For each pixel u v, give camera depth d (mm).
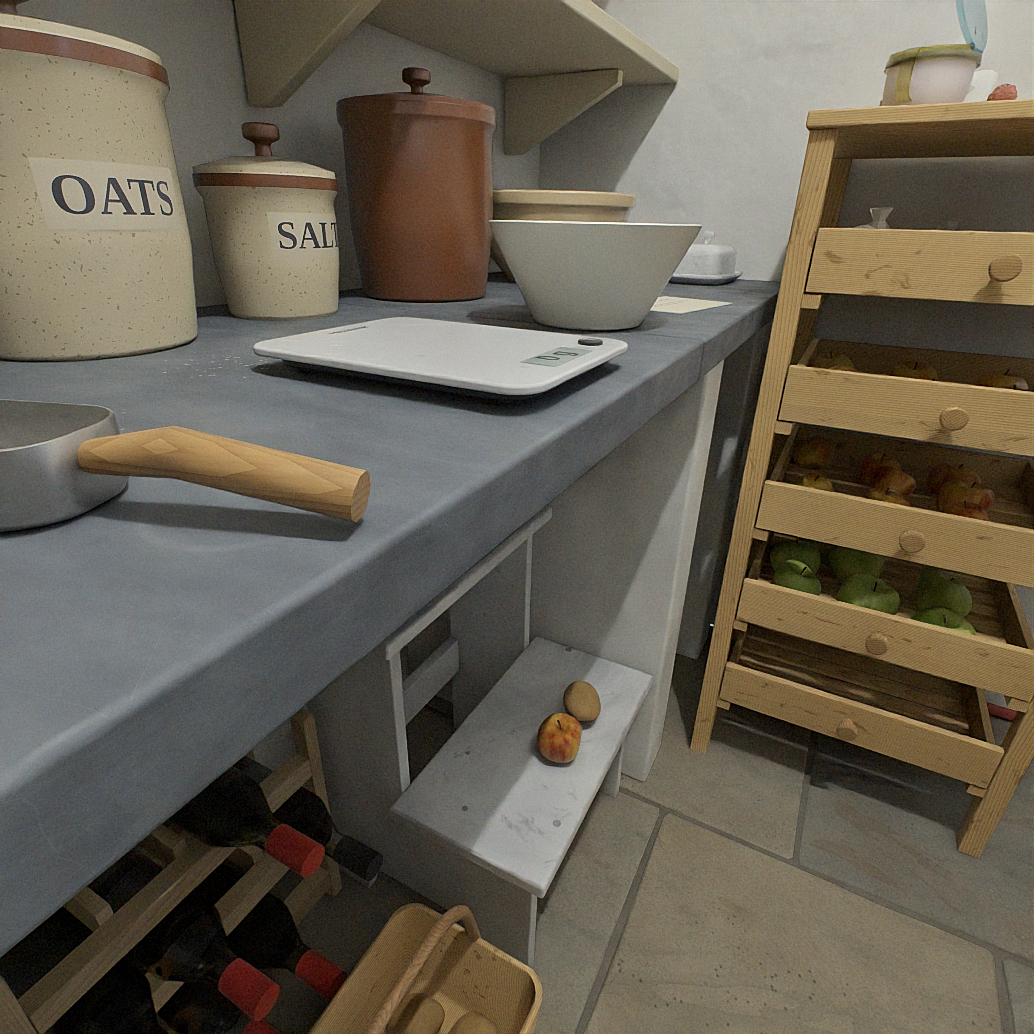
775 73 1065
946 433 778
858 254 752
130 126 413
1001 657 847
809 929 874
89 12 557
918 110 671
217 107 679
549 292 580
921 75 714
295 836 623
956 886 935
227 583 180
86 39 376
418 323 510
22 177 381
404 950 766
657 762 1139
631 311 592
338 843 737
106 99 396
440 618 1183
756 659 1178
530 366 370
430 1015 726
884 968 830
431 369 357
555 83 1088
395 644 646
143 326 455
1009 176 975
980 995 803
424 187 709
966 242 700
